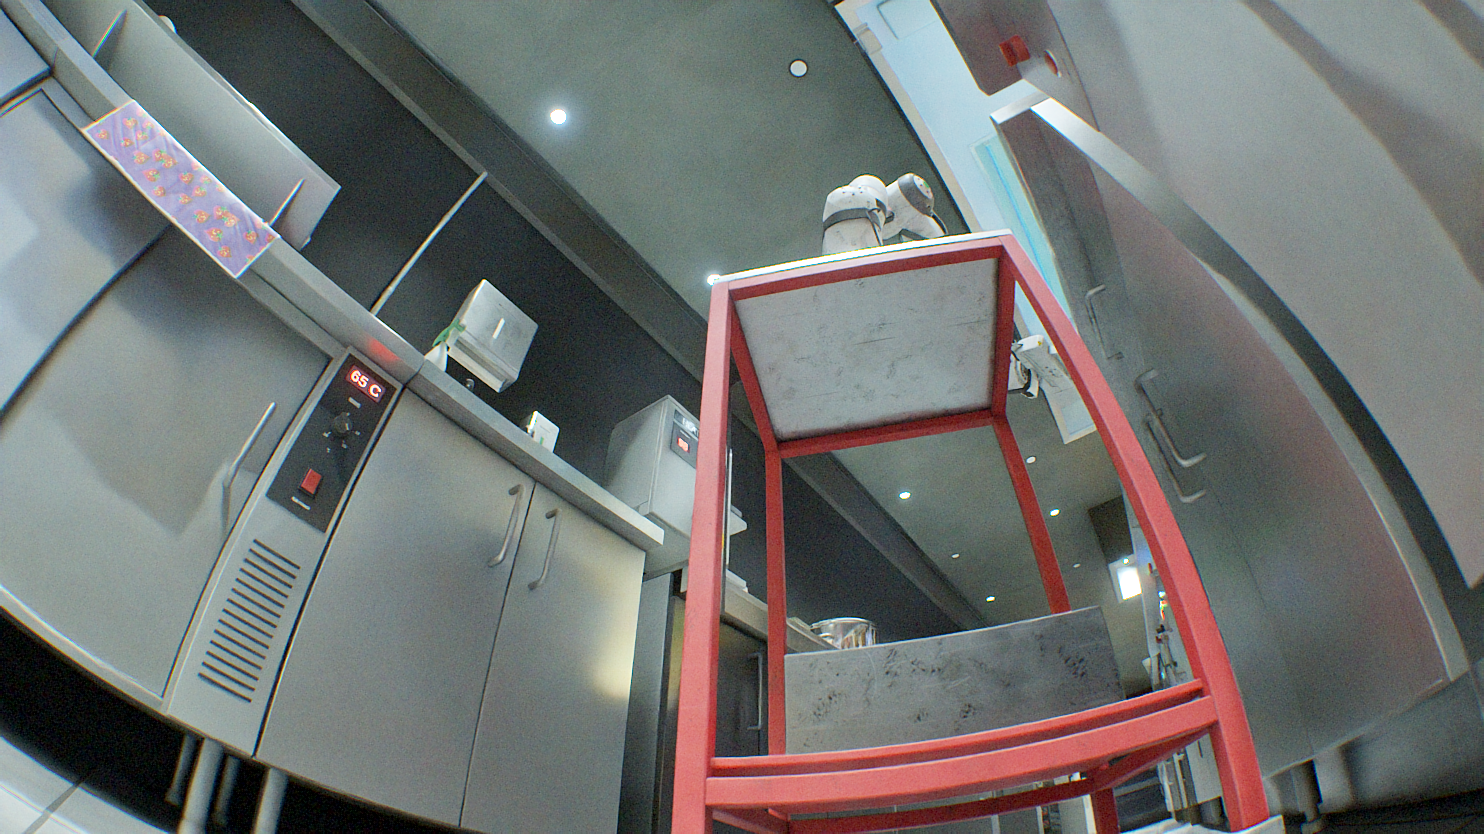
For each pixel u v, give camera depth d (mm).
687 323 3163
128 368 549
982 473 4329
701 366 3092
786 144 2576
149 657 459
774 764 395
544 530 1111
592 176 2697
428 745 719
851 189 1063
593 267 2617
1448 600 142
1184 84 242
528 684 922
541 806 818
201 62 920
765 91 2386
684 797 380
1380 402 175
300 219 1307
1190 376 519
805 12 2106
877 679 462
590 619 1109
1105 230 606
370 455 855
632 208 2833
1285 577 383
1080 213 686
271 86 1396
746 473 3112
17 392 369
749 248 3003
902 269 777
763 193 2770
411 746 696
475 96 2340
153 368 588
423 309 1747
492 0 2012
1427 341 124
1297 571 349
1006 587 5734
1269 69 157
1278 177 198
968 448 4119
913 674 456
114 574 455
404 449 912
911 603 4465
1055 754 333
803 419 1029
